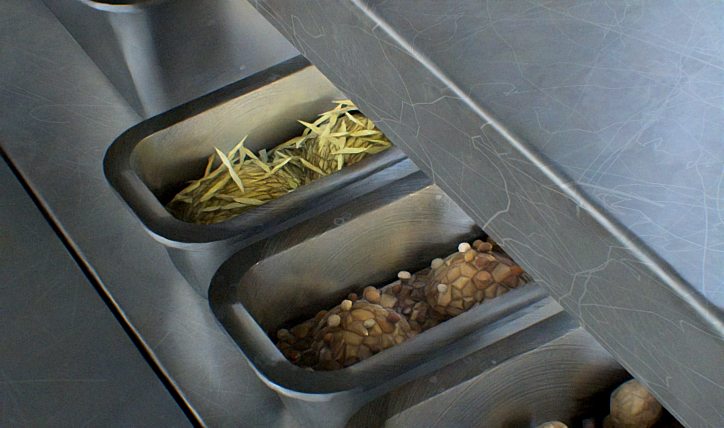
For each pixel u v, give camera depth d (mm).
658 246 398
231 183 897
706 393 393
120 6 946
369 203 856
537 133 433
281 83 941
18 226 971
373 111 503
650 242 400
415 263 876
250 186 896
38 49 1105
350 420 751
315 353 828
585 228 414
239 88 938
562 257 431
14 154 1026
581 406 798
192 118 924
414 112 477
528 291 799
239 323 803
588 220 413
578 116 437
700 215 405
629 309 410
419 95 470
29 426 856
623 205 410
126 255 948
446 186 478
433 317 847
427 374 767
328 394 765
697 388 396
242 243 872
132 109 1046
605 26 464
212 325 901
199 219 898
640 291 402
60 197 991
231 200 892
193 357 885
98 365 883
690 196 410
